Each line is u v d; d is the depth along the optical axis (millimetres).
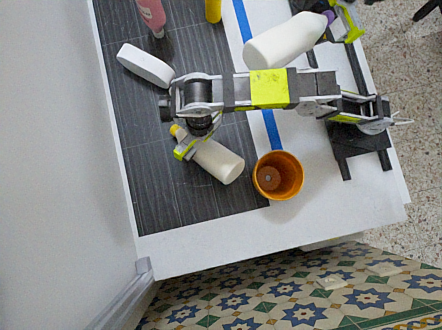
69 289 427
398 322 603
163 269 776
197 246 783
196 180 802
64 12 666
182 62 846
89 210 555
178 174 805
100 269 543
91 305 479
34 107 448
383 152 791
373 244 1506
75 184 523
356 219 789
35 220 386
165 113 536
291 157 696
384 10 1671
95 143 668
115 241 649
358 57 851
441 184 1543
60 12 642
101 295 522
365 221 788
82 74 688
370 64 1630
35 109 449
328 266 1055
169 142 816
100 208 609
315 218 790
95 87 762
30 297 343
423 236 1509
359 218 789
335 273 968
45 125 467
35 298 351
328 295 812
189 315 902
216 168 652
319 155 812
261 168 795
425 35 1650
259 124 824
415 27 1656
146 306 984
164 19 759
